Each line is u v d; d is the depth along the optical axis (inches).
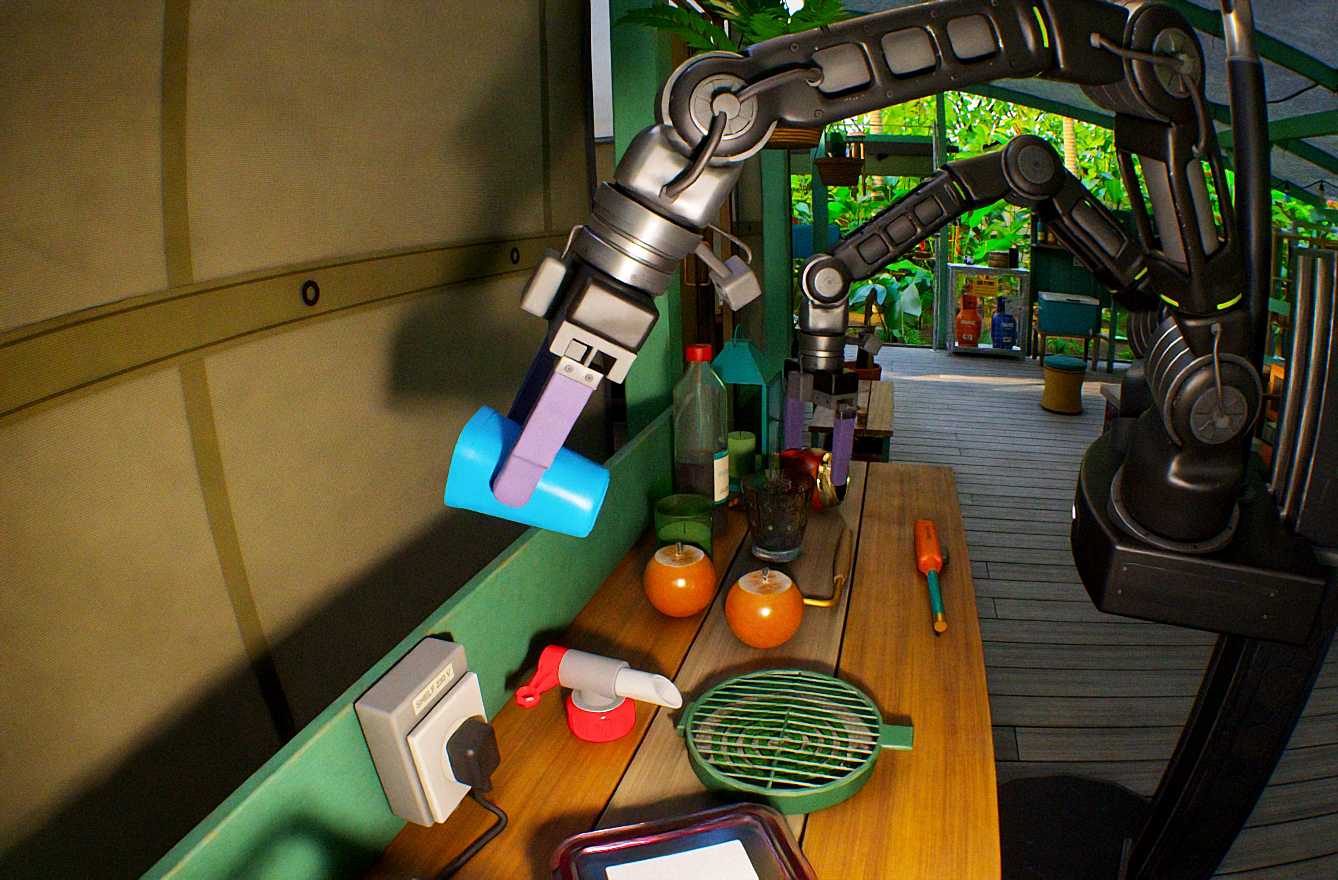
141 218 18.10
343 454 29.82
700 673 26.33
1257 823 43.52
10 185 12.74
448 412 38.21
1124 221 228.47
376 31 27.72
